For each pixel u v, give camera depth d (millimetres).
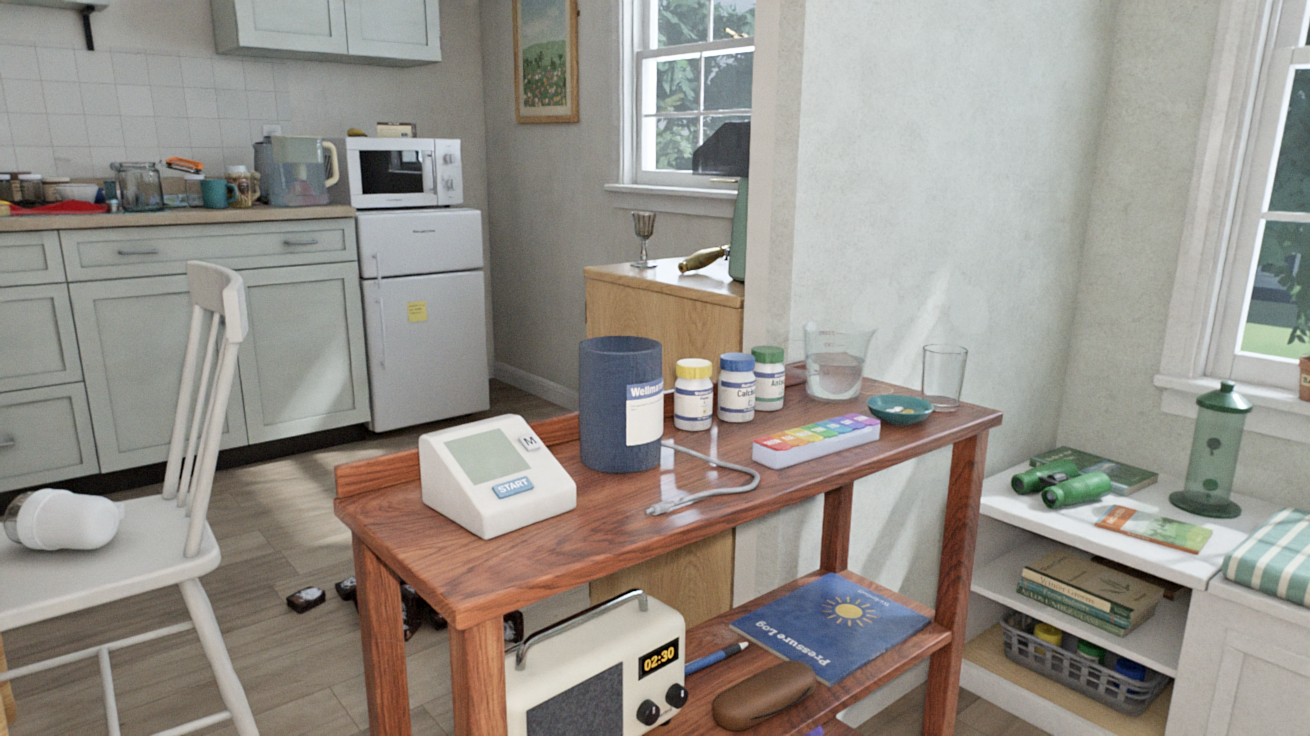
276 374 2955
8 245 2400
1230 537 1539
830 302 1365
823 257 1330
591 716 927
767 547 1431
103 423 2641
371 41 3189
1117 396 1910
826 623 1262
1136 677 1676
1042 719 1669
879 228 1408
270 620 2034
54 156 2907
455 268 3321
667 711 1020
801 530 1443
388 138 3160
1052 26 1630
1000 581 1775
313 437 3161
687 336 1512
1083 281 1928
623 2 3013
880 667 1169
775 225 1301
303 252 2929
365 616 890
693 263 1638
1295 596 1301
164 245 2654
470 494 785
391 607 893
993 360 1753
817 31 1216
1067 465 1748
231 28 2949
